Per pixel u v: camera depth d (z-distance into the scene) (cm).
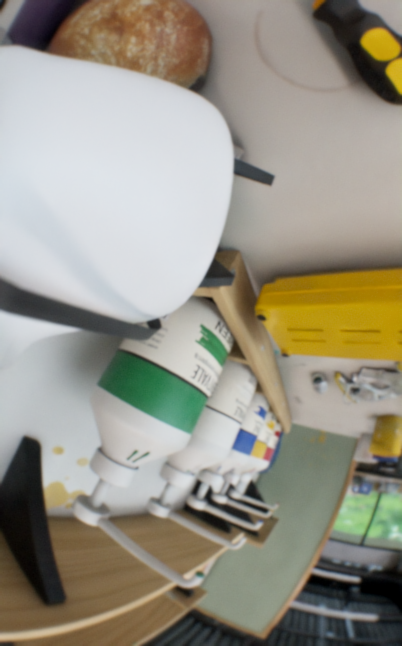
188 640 87.0
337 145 10.0
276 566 87.9
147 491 43.6
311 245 16.9
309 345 20.4
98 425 18.6
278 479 130.4
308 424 67.1
